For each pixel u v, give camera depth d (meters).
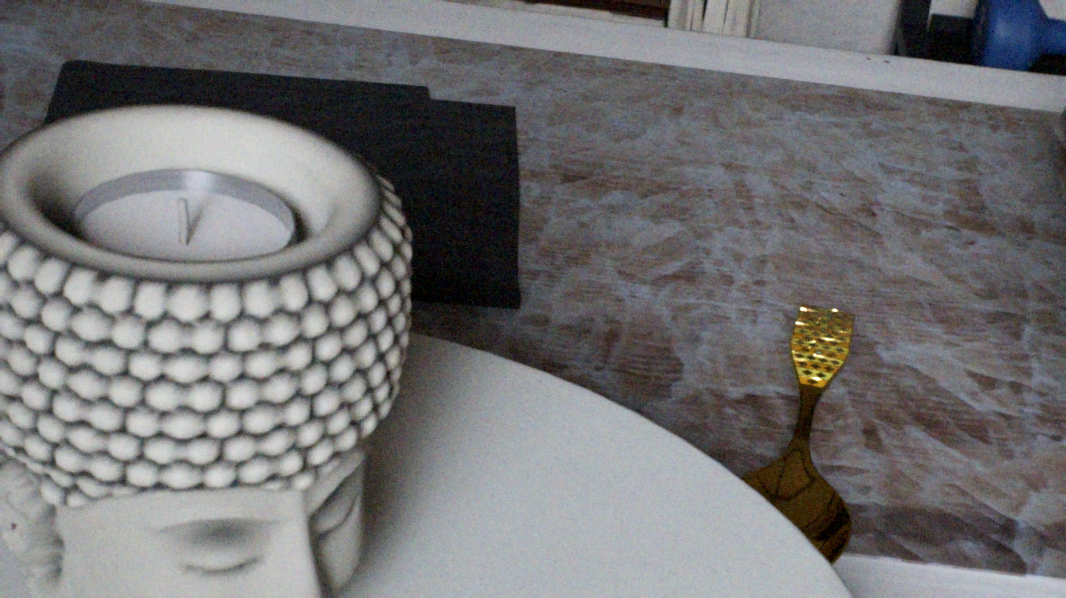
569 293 0.715
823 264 0.749
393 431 0.527
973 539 0.624
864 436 0.663
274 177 0.427
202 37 0.847
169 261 0.381
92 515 0.399
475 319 0.695
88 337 0.376
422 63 0.848
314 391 0.390
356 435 0.404
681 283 0.728
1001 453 0.663
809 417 0.639
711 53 0.887
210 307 0.376
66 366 0.382
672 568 0.493
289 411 0.389
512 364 0.557
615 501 0.512
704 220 0.766
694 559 0.497
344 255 0.391
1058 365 0.709
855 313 0.723
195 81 0.810
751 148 0.817
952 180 0.812
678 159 0.803
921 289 0.741
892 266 0.752
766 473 0.624
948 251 0.766
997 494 0.644
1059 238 0.782
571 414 0.541
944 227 0.780
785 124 0.837
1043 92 0.889
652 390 0.672
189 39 0.844
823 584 0.494
